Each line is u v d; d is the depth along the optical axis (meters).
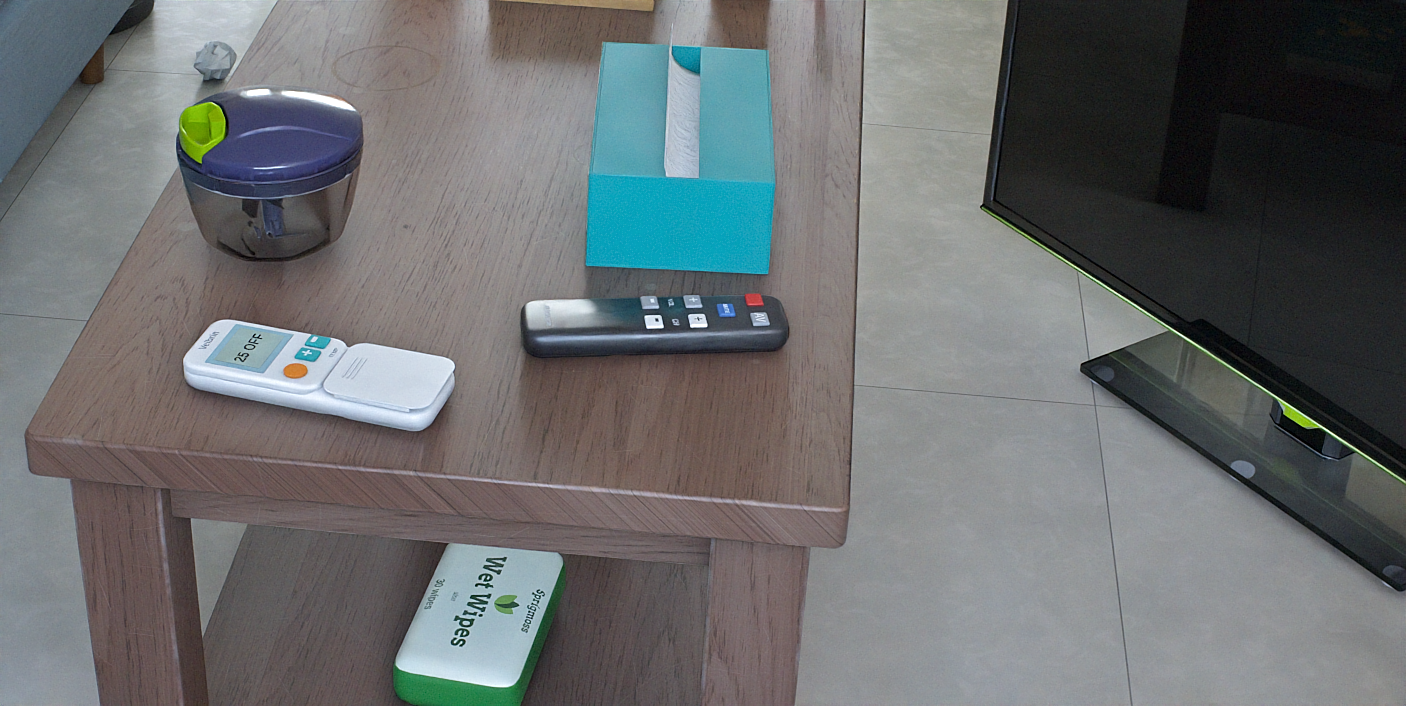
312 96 1.519
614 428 1.382
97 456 1.340
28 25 2.297
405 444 1.354
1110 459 2.195
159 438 1.343
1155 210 2.289
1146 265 2.323
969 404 2.264
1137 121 2.274
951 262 2.505
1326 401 2.163
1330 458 2.191
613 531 1.393
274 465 1.335
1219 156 2.192
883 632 1.951
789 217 1.621
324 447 1.346
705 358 1.455
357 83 1.769
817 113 1.767
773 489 1.337
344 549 1.774
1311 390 2.176
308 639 1.678
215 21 2.948
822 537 1.336
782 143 1.719
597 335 1.436
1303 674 1.929
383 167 1.651
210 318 1.462
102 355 1.417
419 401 1.358
